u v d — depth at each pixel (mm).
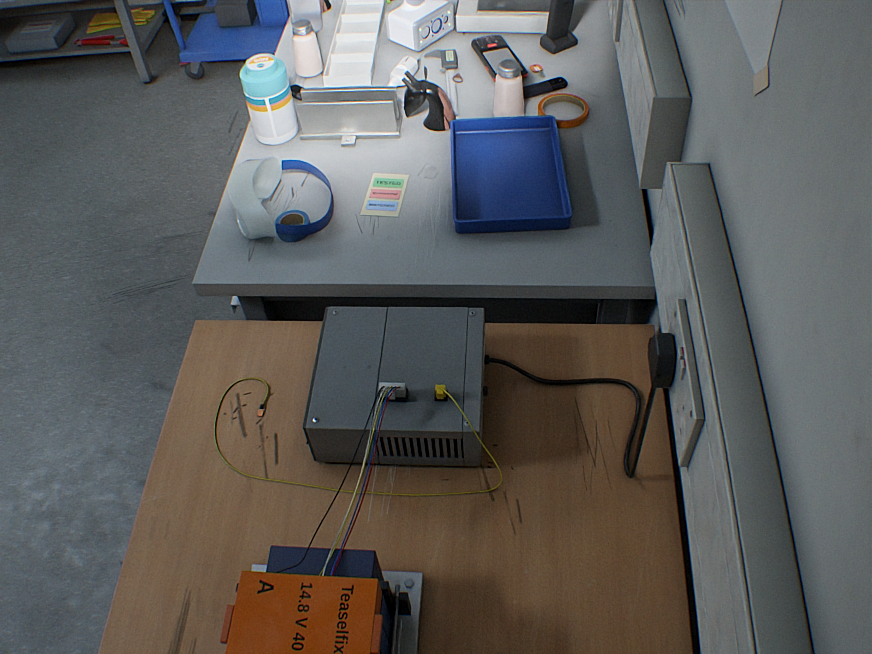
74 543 1932
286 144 1446
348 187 1359
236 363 1194
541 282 1198
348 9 1746
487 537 997
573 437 1083
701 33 929
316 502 1040
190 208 2717
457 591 953
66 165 2926
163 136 2997
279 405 1142
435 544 994
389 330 1100
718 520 665
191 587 970
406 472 1063
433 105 1412
